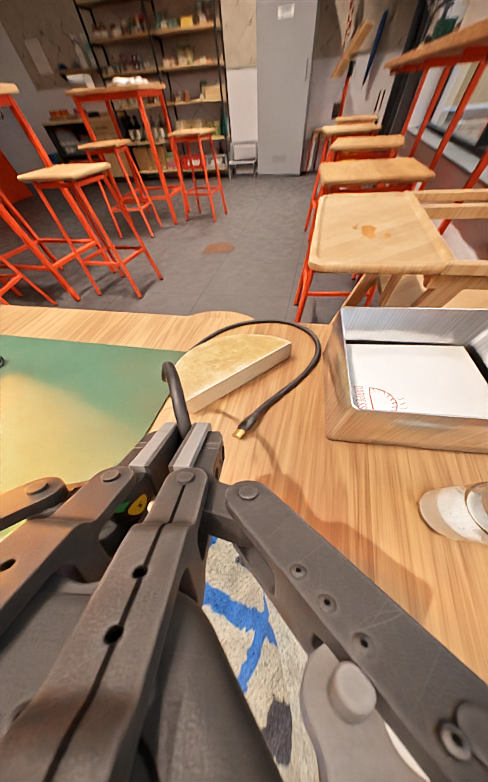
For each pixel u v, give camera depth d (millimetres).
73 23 3099
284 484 191
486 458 194
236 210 2900
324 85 3221
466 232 1142
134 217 2976
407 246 394
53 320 362
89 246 1744
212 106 3551
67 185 1184
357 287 758
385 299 591
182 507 62
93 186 4288
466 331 227
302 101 3093
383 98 3239
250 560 64
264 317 1499
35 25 3159
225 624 102
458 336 234
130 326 340
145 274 1974
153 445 92
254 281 1791
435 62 1184
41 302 1790
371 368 229
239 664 100
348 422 170
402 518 172
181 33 3004
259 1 2535
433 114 2233
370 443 209
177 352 295
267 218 2651
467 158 1357
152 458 84
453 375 218
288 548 50
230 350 256
